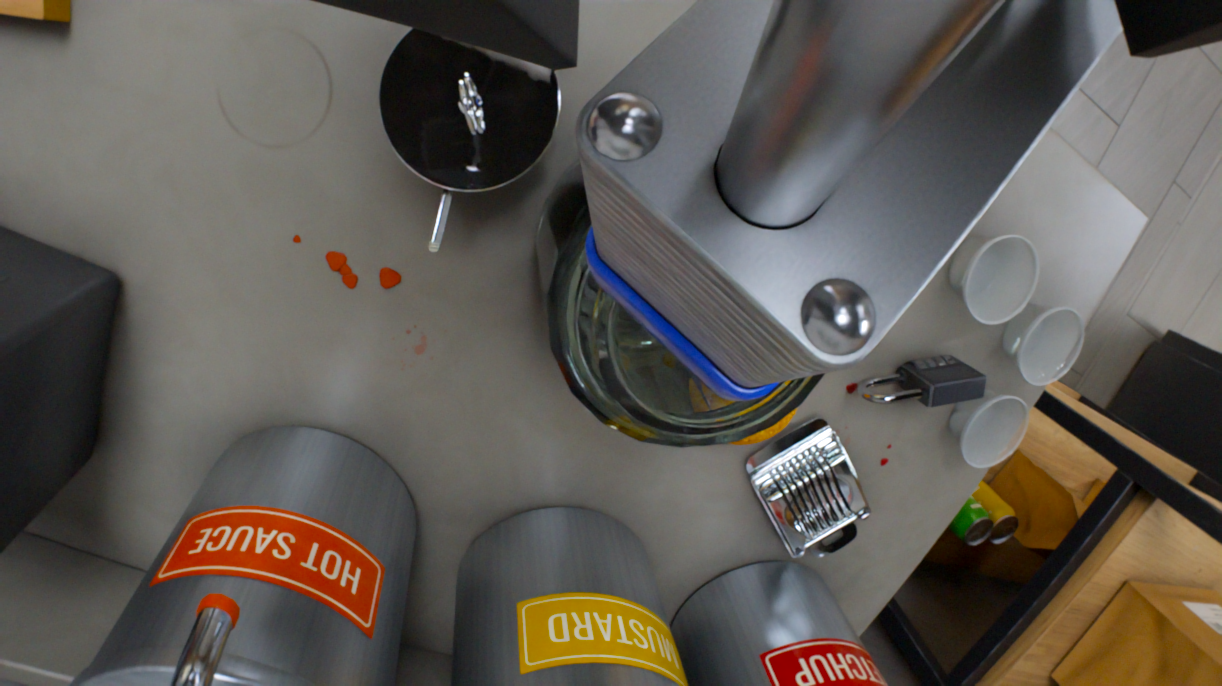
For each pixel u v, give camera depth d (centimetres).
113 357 33.6
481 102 27.3
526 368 38.3
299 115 30.4
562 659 30.8
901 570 52.0
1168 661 53.7
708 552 47.0
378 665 27.7
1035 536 88.4
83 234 30.5
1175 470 110.5
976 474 48.7
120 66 27.6
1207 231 155.8
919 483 47.8
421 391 37.8
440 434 39.2
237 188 31.3
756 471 44.1
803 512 45.5
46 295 26.3
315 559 28.3
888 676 72.6
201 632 16.3
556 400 39.5
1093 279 42.7
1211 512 48.1
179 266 32.3
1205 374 147.9
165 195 30.6
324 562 28.6
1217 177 148.6
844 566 50.3
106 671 20.0
